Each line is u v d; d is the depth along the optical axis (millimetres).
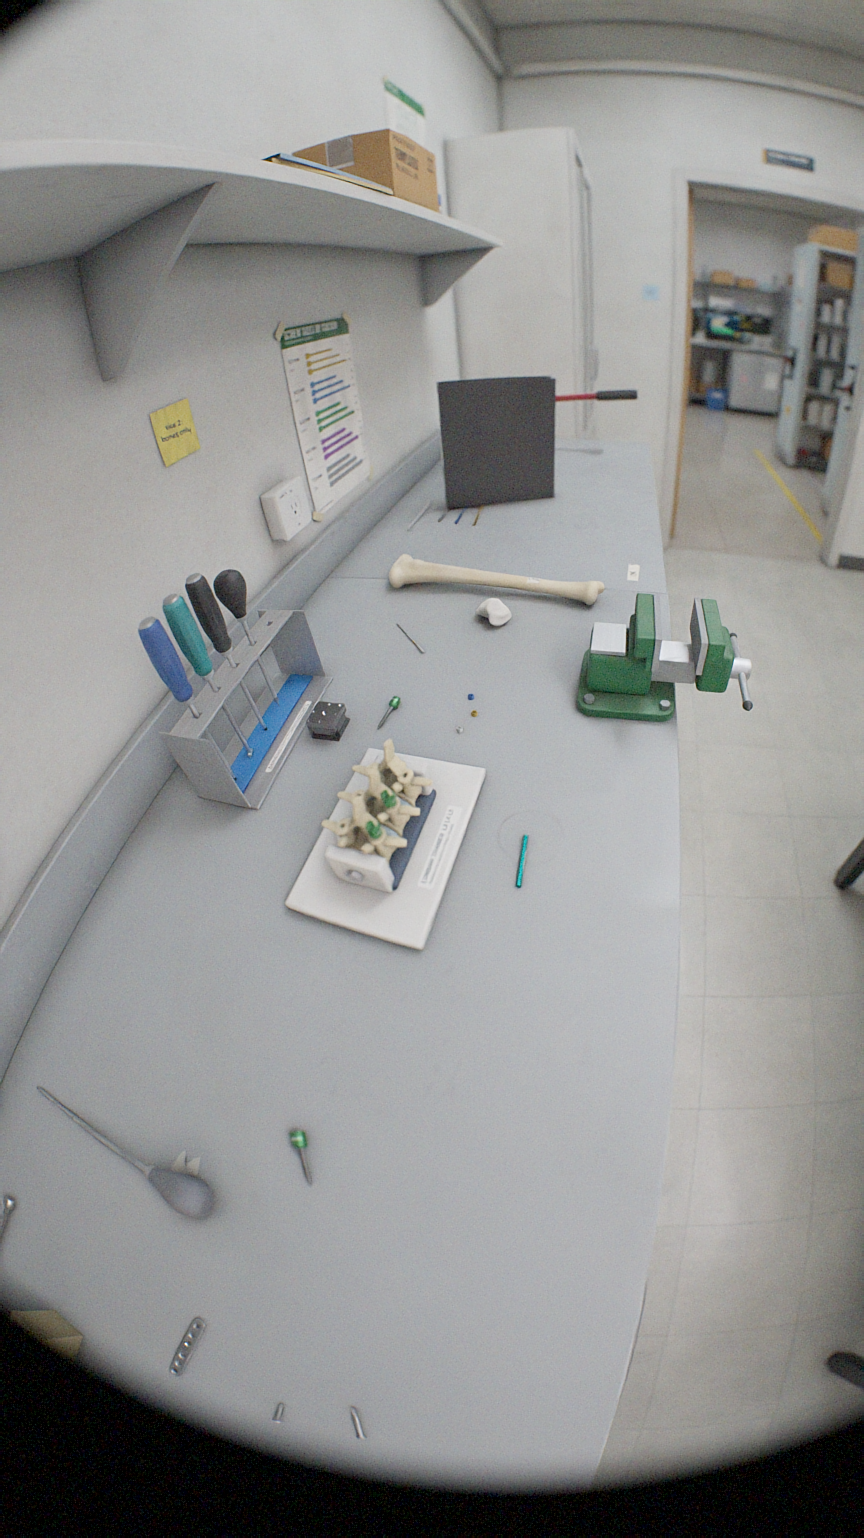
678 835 516
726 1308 481
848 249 2879
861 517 2550
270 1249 204
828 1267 500
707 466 4215
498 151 1114
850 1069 901
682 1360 382
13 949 320
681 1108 913
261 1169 261
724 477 3993
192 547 628
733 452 4596
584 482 1312
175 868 489
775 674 2077
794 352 3702
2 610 349
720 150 1493
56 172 132
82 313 351
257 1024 366
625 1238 227
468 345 1589
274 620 648
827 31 773
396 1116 313
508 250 1348
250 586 772
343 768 606
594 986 400
